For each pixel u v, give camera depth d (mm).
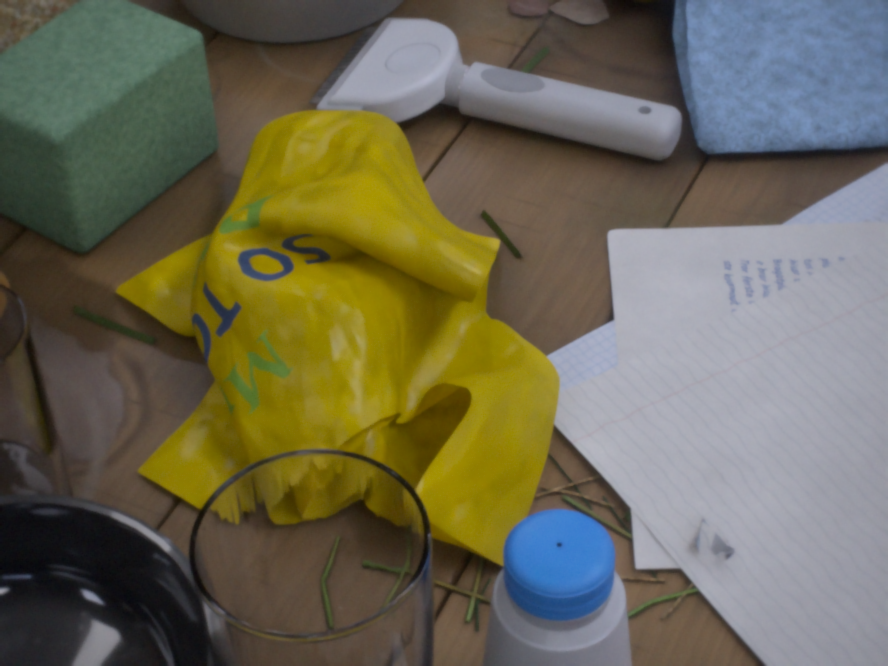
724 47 951
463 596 712
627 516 736
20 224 891
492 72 928
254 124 945
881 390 784
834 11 975
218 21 997
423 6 1021
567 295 839
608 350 810
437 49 943
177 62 867
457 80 930
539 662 597
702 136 903
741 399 781
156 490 758
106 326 833
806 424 770
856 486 744
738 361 799
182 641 664
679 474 749
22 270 865
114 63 856
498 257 861
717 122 903
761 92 922
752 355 801
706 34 955
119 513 671
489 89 921
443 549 730
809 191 889
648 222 876
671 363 800
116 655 679
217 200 899
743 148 902
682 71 952
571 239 868
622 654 613
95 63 856
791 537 725
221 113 953
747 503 738
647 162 910
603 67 972
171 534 740
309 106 955
